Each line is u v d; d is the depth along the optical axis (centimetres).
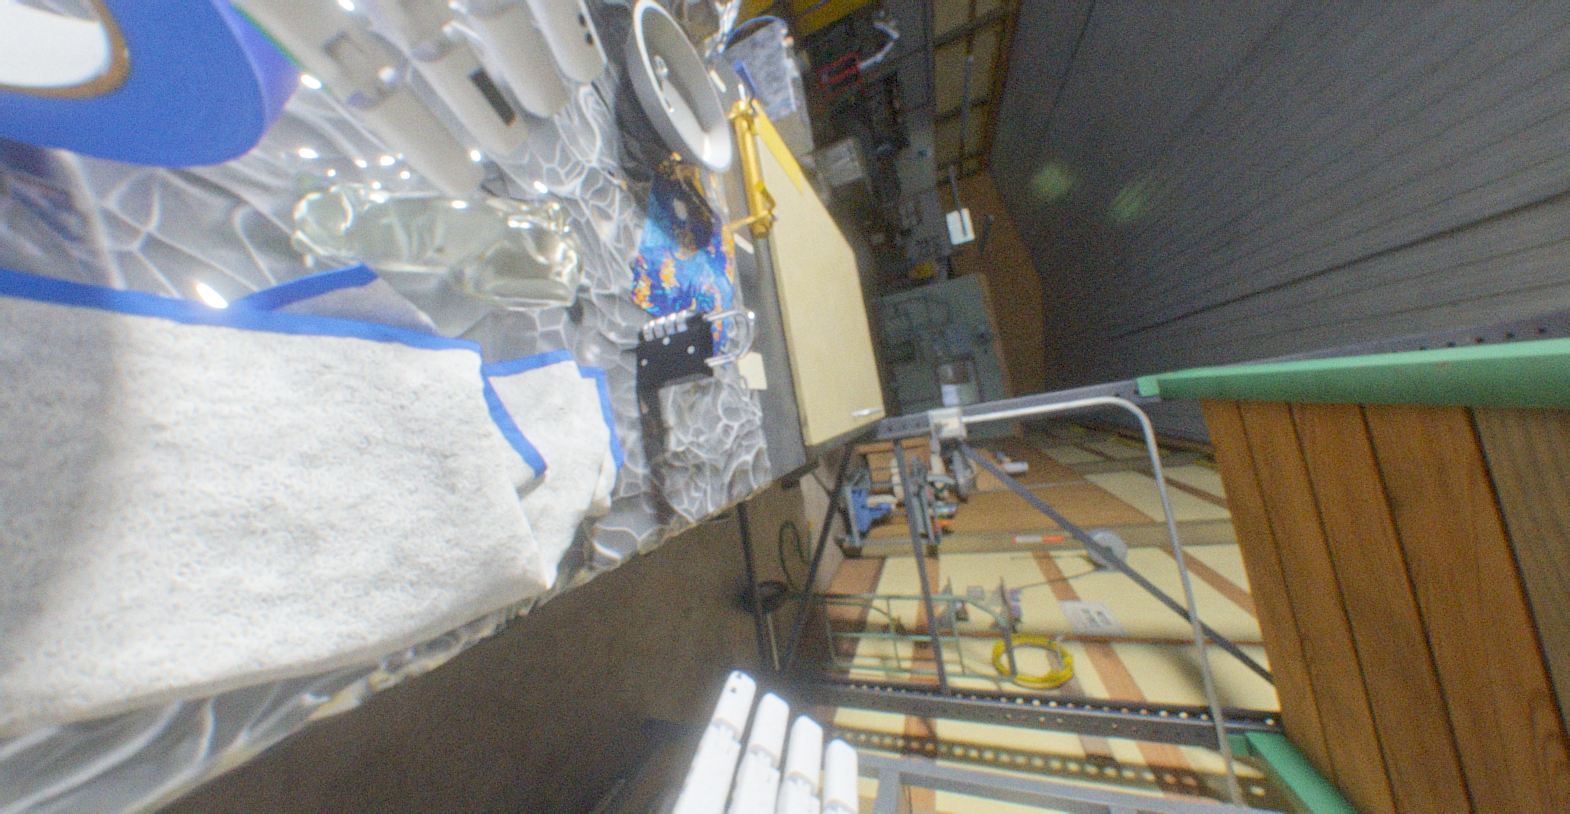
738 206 56.3
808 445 60.8
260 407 12.6
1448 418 54.1
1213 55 434.9
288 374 13.4
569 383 23.4
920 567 139.0
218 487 11.7
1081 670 174.0
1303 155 340.4
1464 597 56.1
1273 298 376.1
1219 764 123.5
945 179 1349.7
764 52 157.0
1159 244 574.4
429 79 10.1
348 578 13.4
